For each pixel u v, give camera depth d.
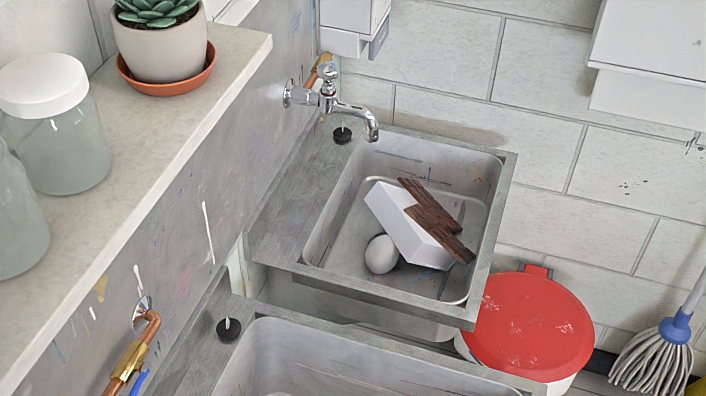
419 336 1.256
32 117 0.502
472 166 1.458
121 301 0.837
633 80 1.255
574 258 1.667
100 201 0.555
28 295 0.489
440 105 1.494
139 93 0.655
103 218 0.542
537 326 1.558
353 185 1.474
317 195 1.334
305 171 1.381
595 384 1.894
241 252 1.196
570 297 1.622
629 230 1.556
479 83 1.426
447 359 1.084
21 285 0.495
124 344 0.870
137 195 0.560
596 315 1.774
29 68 0.521
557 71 1.351
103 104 0.643
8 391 0.450
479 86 1.431
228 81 0.671
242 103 1.044
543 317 1.575
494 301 1.607
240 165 1.095
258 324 1.137
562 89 1.374
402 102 1.521
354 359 1.135
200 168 0.959
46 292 0.491
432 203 1.450
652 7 1.091
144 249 0.861
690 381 1.815
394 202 1.343
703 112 1.253
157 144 0.604
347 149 1.429
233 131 1.037
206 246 1.043
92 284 0.515
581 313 1.590
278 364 1.218
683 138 1.361
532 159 1.511
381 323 1.266
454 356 1.949
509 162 1.409
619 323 1.767
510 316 1.576
